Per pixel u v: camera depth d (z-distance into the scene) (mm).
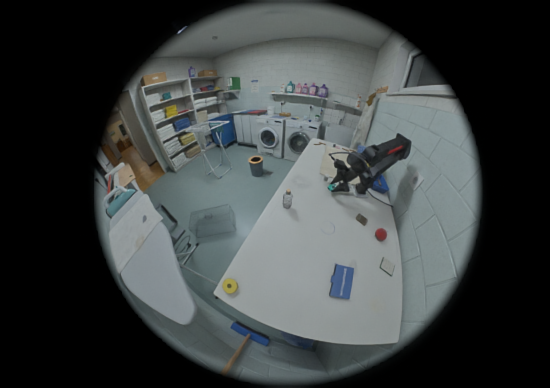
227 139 2612
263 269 328
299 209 509
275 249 380
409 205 414
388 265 320
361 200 572
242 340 377
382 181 678
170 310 160
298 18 568
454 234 143
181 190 1637
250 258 348
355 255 369
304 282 306
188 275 822
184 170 2043
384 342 126
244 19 531
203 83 1836
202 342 211
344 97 1659
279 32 928
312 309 246
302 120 1917
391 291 252
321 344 442
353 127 1981
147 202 427
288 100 2078
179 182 1772
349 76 1350
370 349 171
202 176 1929
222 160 2338
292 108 2179
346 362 190
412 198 402
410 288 224
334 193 594
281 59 1471
